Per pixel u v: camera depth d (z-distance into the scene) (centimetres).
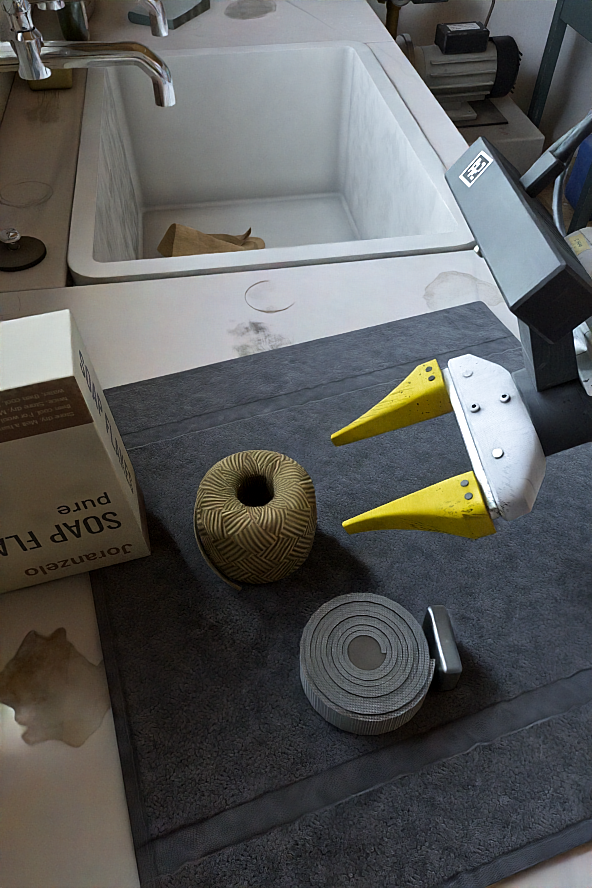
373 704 36.7
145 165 119.2
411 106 96.2
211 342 61.7
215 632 42.2
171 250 111.3
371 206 108.7
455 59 192.1
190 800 35.9
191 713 38.9
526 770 36.9
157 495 49.4
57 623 43.1
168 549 46.3
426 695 39.5
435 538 46.8
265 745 37.7
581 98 234.9
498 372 39.9
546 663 40.8
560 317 26.4
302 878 33.6
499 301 65.7
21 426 34.1
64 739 38.4
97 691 40.2
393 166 95.0
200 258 69.8
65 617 43.4
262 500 44.6
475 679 40.2
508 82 196.9
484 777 36.7
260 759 37.3
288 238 118.4
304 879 33.6
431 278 68.4
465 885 33.5
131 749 37.6
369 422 43.4
